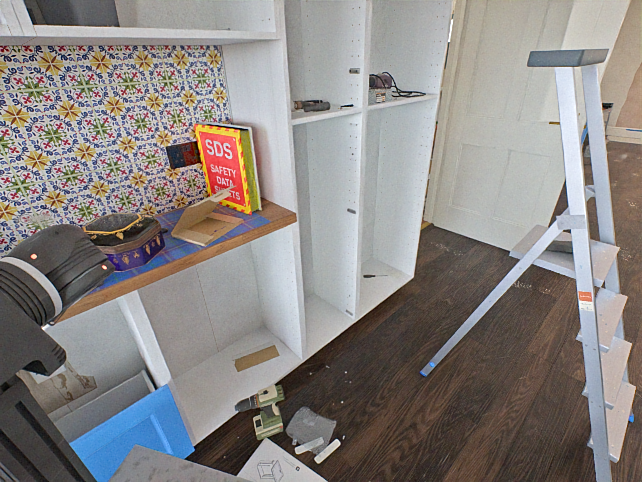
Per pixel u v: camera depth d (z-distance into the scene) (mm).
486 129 2413
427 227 3028
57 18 728
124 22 958
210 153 1200
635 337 1810
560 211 3244
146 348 993
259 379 1530
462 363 1692
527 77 2120
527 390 1547
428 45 1587
